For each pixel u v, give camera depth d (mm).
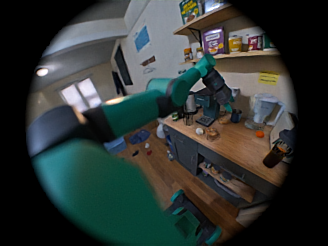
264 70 380
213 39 468
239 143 444
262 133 399
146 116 196
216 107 611
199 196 872
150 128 2304
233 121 594
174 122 818
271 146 323
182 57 855
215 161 545
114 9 887
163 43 929
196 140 594
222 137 524
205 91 556
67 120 96
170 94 197
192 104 801
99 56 2601
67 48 916
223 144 478
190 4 406
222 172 693
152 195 53
